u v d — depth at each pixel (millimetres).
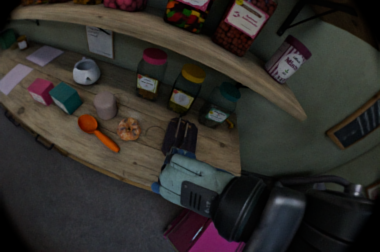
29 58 368
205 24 392
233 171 484
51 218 550
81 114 380
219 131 583
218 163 481
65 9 168
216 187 103
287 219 54
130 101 495
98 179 936
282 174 1437
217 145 532
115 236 723
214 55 225
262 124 749
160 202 1035
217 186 103
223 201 85
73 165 894
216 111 476
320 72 387
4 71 253
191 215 810
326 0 126
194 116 579
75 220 654
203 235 510
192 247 458
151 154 407
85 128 354
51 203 620
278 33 340
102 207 820
